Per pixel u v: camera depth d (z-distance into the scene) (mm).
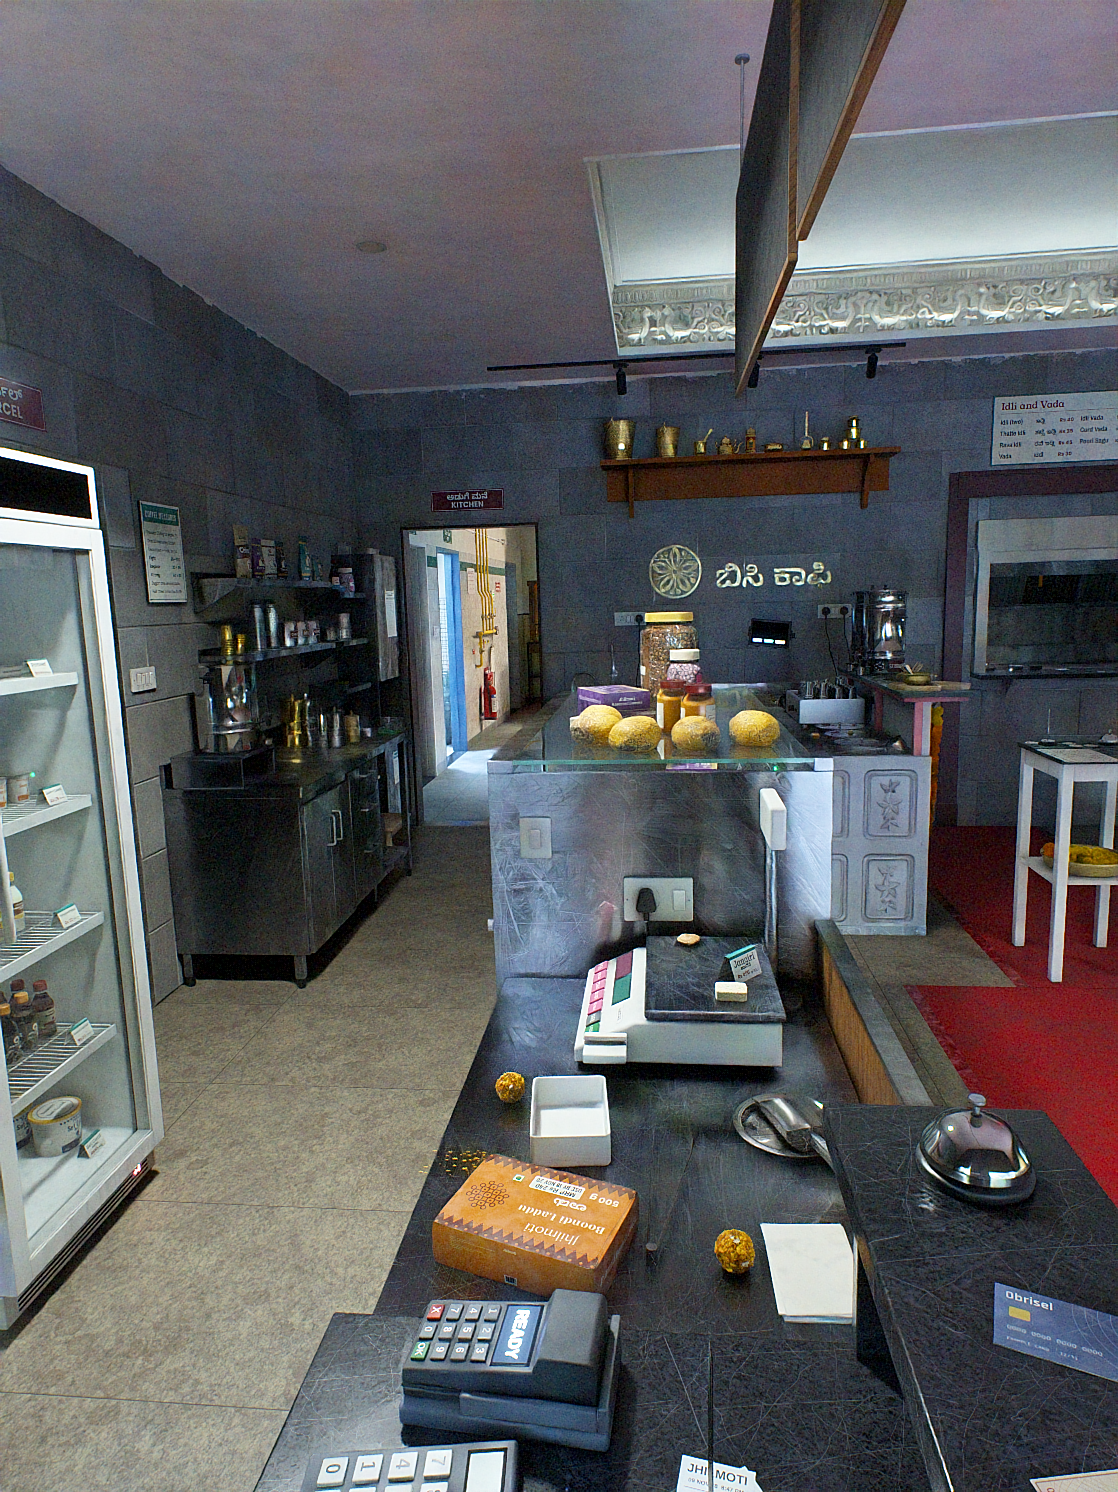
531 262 3885
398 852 5225
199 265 3819
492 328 4809
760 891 1725
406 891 5092
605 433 5822
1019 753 6035
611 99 2636
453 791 7724
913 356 5661
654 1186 1149
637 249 4821
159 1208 2468
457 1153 1229
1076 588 8334
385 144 2856
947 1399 519
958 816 6142
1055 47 2457
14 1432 1815
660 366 5710
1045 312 5156
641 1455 750
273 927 3807
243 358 4578
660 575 6102
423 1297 978
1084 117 2807
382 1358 853
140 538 3647
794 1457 745
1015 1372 536
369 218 3398
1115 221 4663
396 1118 2859
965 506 5802
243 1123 2858
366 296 4255
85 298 3322
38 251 3075
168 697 3839
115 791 2392
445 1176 1181
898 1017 3435
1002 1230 653
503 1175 1100
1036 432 5703
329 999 3732
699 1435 766
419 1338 811
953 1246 638
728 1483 710
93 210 3274
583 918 1771
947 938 4191
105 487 3422
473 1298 975
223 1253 2289
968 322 5202
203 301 4184
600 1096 1334
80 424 3281
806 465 5873
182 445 3980
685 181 4048
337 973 3991
